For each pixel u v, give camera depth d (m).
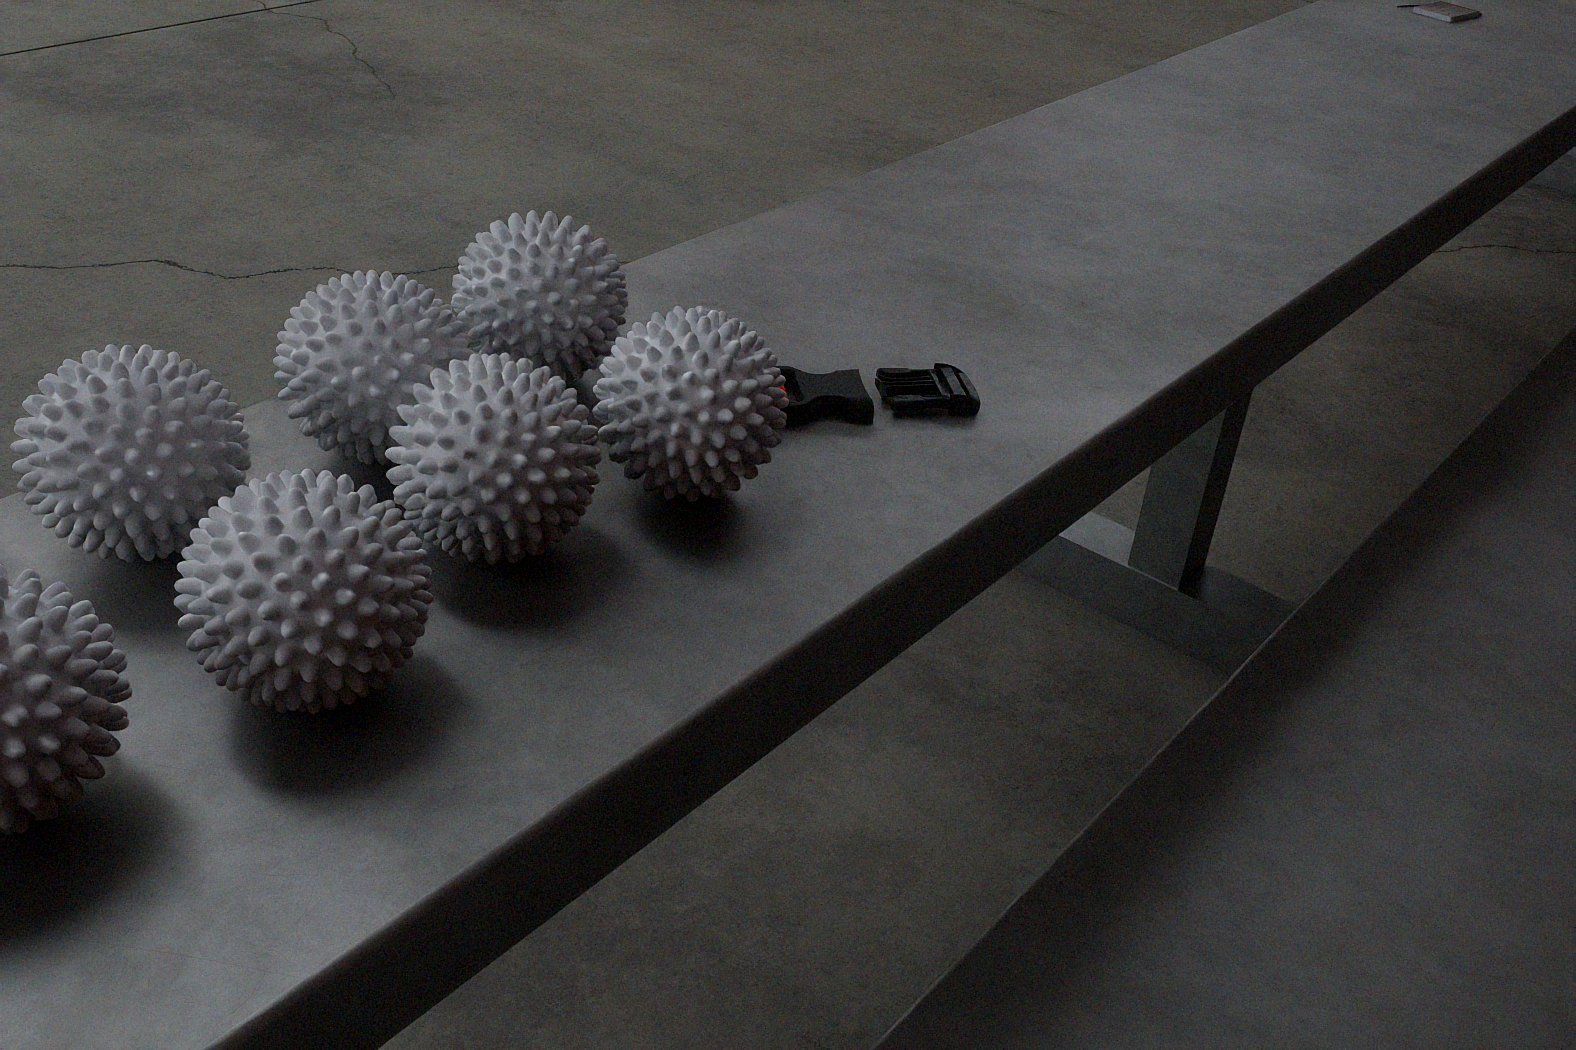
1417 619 0.859
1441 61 1.121
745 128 2.089
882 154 2.040
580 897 0.899
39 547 0.488
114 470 0.445
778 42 2.456
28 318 1.463
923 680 1.095
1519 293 1.790
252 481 0.419
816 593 0.498
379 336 0.506
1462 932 0.660
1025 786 1.009
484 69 2.223
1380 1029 0.613
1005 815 0.984
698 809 0.968
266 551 0.395
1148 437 0.643
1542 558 0.923
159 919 0.365
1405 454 1.436
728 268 0.713
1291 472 1.391
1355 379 1.565
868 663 0.516
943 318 0.684
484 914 0.395
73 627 0.374
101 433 0.446
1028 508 0.571
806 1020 0.836
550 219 0.572
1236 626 1.106
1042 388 0.633
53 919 0.363
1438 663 0.825
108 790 0.400
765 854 0.939
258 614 0.388
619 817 0.428
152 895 0.371
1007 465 0.577
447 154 1.919
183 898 0.371
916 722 1.056
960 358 0.651
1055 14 2.737
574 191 1.846
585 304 0.568
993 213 0.798
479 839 0.394
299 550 0.396
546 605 0.481
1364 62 1.104
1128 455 0.633
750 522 0.531
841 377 0.608
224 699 0.433
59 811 0.392
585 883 0.429
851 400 0.594
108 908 0.367
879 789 0.996
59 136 1.870
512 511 0.463
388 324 0.509
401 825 0.397
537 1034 0.816
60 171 1.777
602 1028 0.822
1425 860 0.696
